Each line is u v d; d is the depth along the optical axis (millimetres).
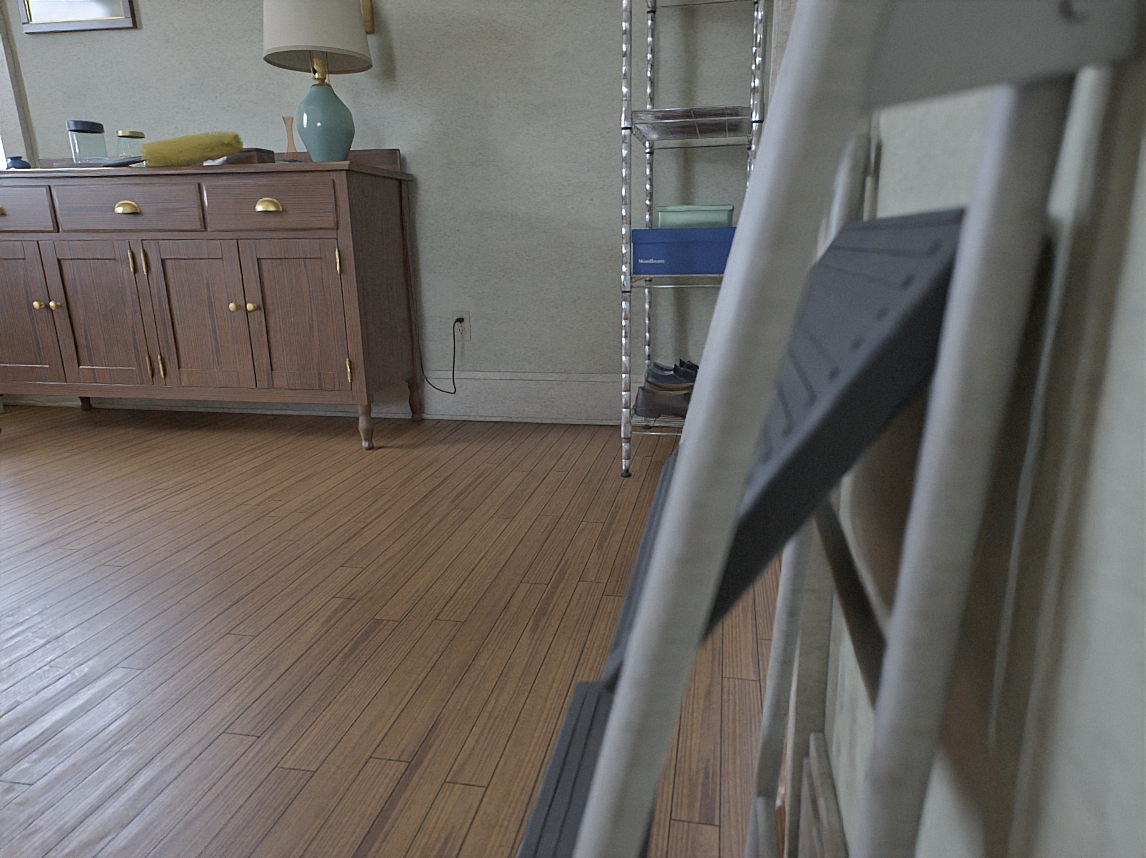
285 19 2232
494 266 2691
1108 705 206
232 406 3034
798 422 290
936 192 394
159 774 962
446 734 1024
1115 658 203
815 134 212
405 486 2071
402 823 871
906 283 273
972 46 207
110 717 1081
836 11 204
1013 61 207
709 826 859
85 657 1239
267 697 1117
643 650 266
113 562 1607
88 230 2424
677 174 2489
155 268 2420
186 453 2441
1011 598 274
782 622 650
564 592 1429
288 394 2440
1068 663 229
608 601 1390
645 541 447
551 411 2768
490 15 2483
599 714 663
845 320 332
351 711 1079
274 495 2015
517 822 868
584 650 1226
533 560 1575
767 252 223
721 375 236
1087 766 217
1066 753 230
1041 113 216
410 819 876
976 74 209
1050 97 215
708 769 949
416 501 1948
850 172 550
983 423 240
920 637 263
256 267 2349
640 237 2007
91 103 2844
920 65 211
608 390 2704
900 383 265
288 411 2973
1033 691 254
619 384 2690
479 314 2748
